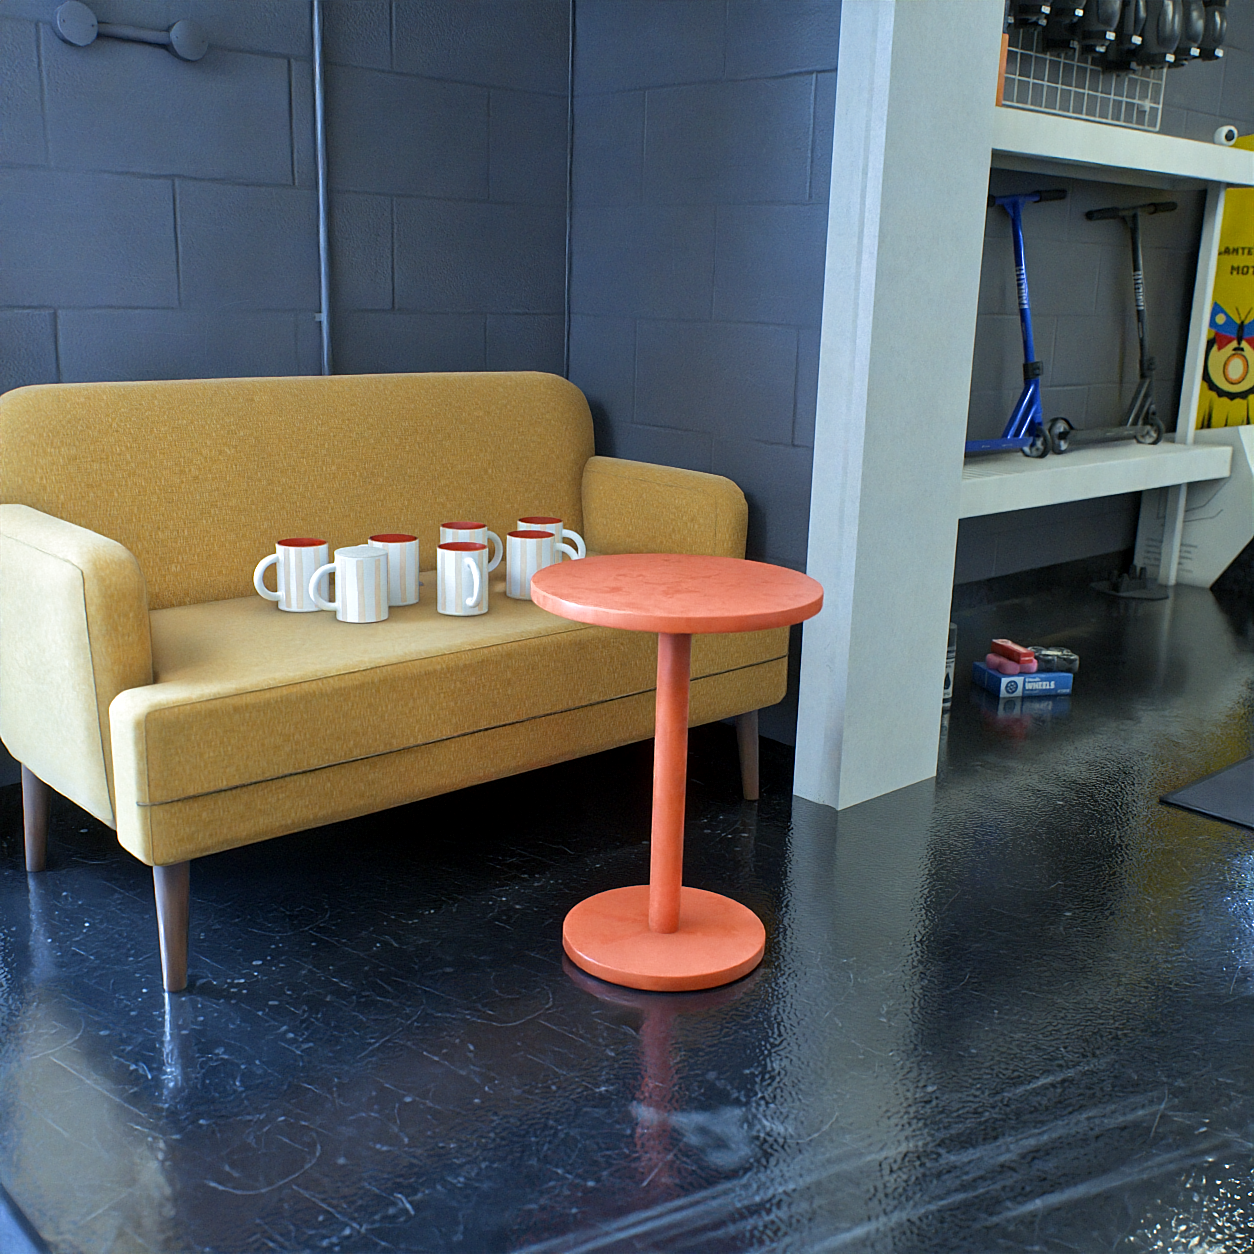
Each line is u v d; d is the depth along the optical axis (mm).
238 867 2378
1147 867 2493
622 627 1825
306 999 1957
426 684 2105
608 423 3069
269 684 1941
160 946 2097
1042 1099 1771
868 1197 1571
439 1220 1511
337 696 2004
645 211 2889
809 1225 1521
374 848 2472
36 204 2312
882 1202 1563
